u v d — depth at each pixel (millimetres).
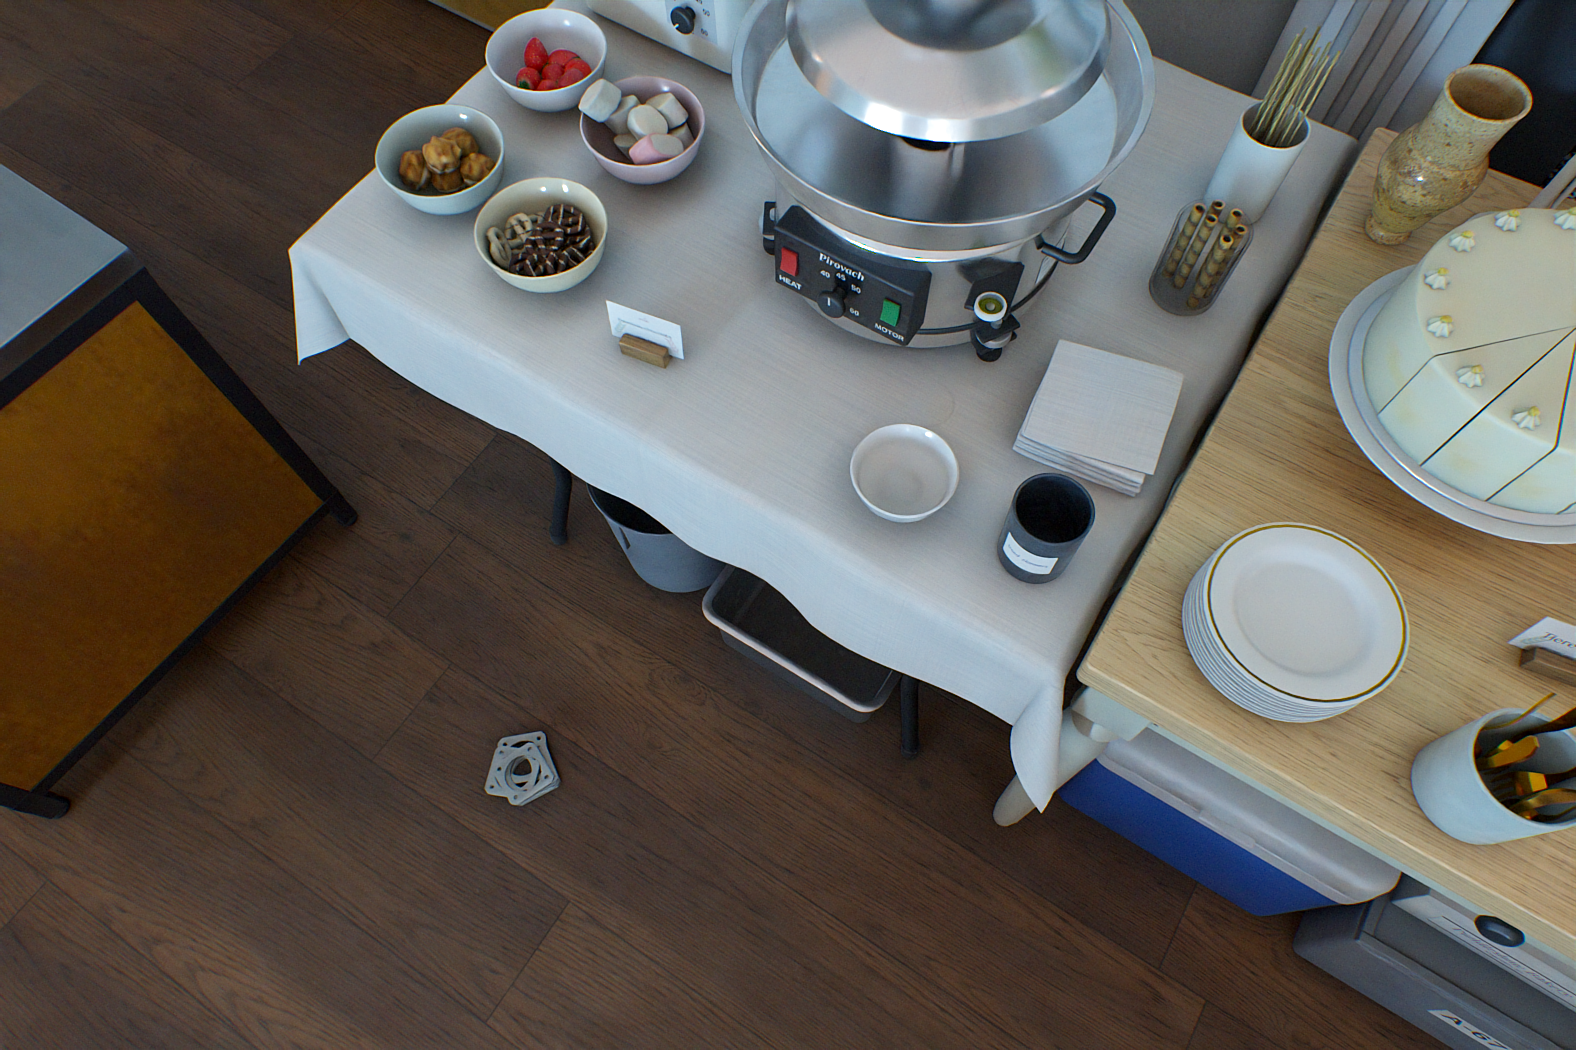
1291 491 947
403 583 1747
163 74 2274
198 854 1556
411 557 1768
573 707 1651
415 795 1592
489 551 1772
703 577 1694
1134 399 978
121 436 1314
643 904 1521
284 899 1527
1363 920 1293
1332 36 1215
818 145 925
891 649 1029
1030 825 1569
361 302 1125
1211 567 848
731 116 1196
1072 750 1113
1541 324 839
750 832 1565
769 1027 1450
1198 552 921
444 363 1126
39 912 1522
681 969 1483
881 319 949
